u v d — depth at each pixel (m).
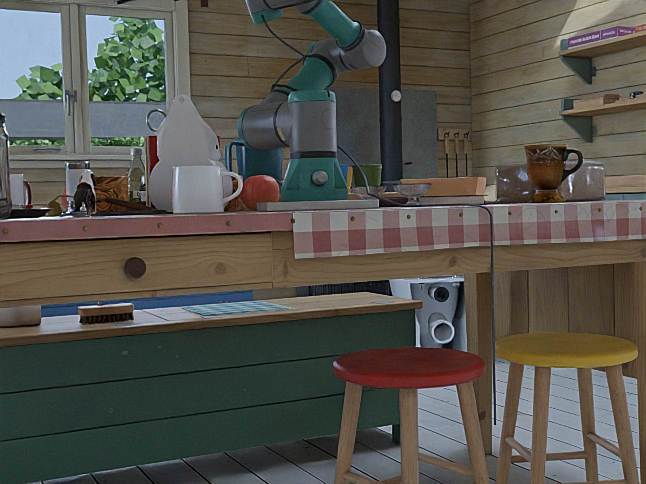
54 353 2.210
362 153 5.186
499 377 3.680
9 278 1.309
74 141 4.504
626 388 3.406
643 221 1.818
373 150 5.219
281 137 1.647
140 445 2.316
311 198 1.578
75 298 1.366
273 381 2.485
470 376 1.598
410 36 5.351
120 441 2.292
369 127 5.202
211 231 1.395
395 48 4.885
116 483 2.395
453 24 5.491
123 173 4.581
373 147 5.218
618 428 1.775
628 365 2.211
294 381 2.515
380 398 2.646
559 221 1.716
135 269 1.360
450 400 3.283
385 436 2.803
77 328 2.274
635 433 2.760
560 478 2.338
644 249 1.914
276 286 1.520
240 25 4.852
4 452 2.162
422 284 3.842
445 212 1.595
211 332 2.397
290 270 1.531
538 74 4.982
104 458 2.274
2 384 2.156
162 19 4.696
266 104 1.697
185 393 2.368
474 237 1.625
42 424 2.202
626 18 4.377
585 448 1.970
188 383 2.372
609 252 1.868
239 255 1.474
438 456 2.569
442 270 1.676
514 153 5.204
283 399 2.501
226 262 1.464
